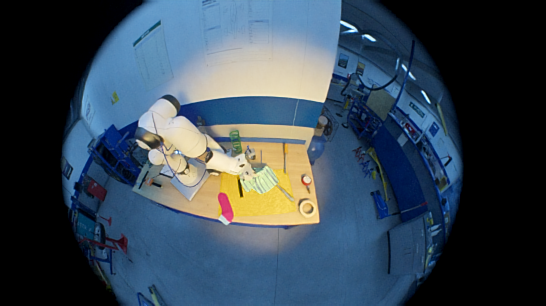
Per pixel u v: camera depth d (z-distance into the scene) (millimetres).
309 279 863
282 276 935
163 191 707
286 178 793
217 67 507
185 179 710
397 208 1192
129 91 431
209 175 806
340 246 1090
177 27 194
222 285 824
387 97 1382
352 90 3542
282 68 516
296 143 1003
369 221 1221
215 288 777
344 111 3593
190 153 368
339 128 2755
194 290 685
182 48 342
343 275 787
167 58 362
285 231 1318
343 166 1940
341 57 2656
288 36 341
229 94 673
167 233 1168
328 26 224
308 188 725
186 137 312
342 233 1205
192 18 177
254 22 275
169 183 756
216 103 726
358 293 460
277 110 767
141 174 796
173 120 276
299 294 730
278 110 766
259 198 706
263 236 1285
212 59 455
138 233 1002
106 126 617
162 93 582
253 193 727
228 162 539
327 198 1571
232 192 730
